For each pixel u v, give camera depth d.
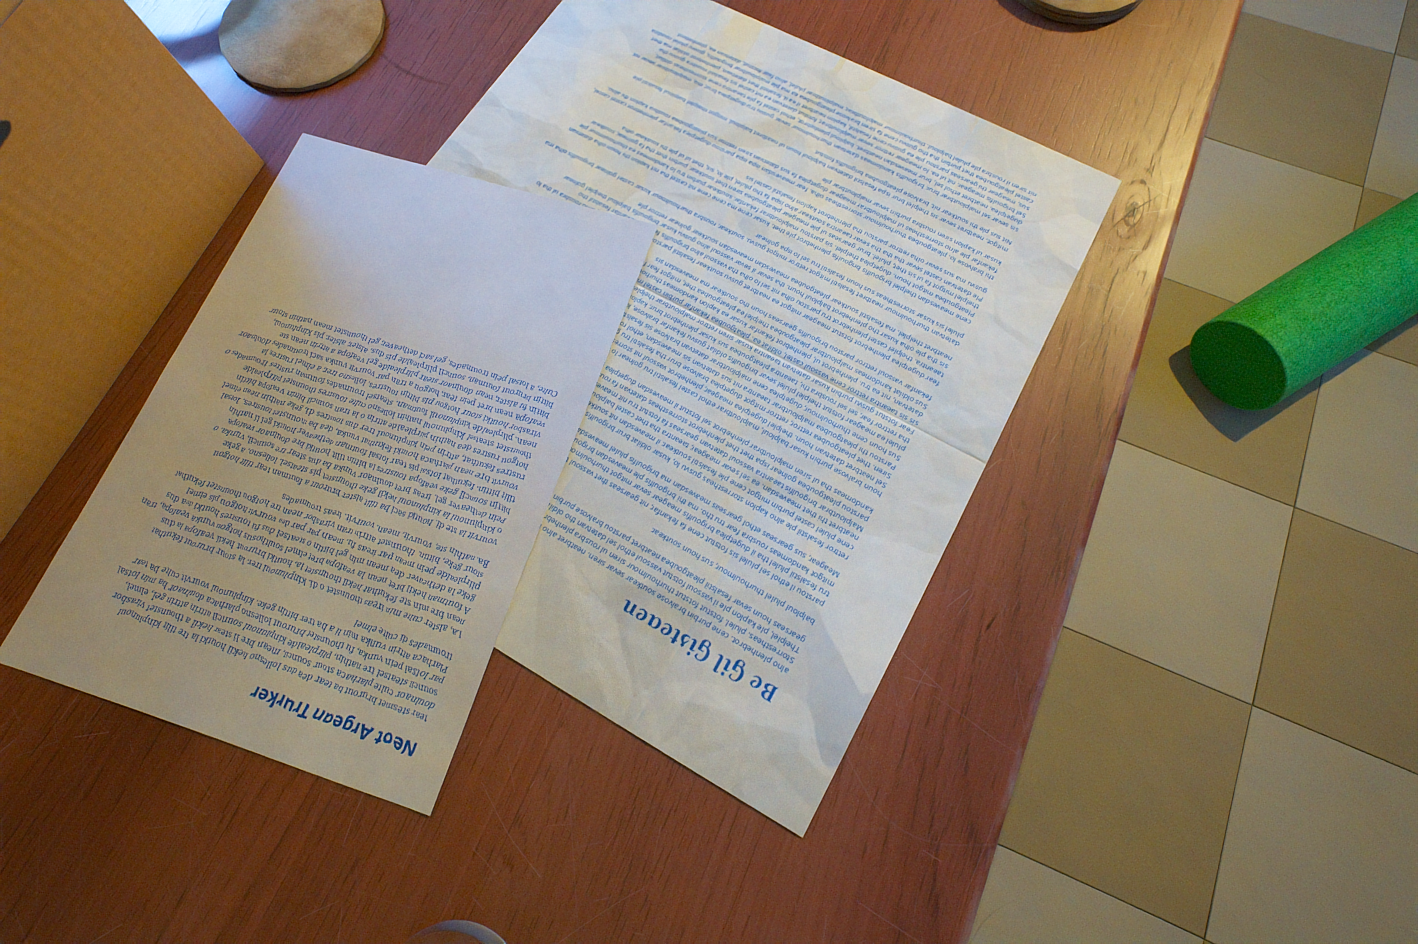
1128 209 0.399
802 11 0.442
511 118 0.419
